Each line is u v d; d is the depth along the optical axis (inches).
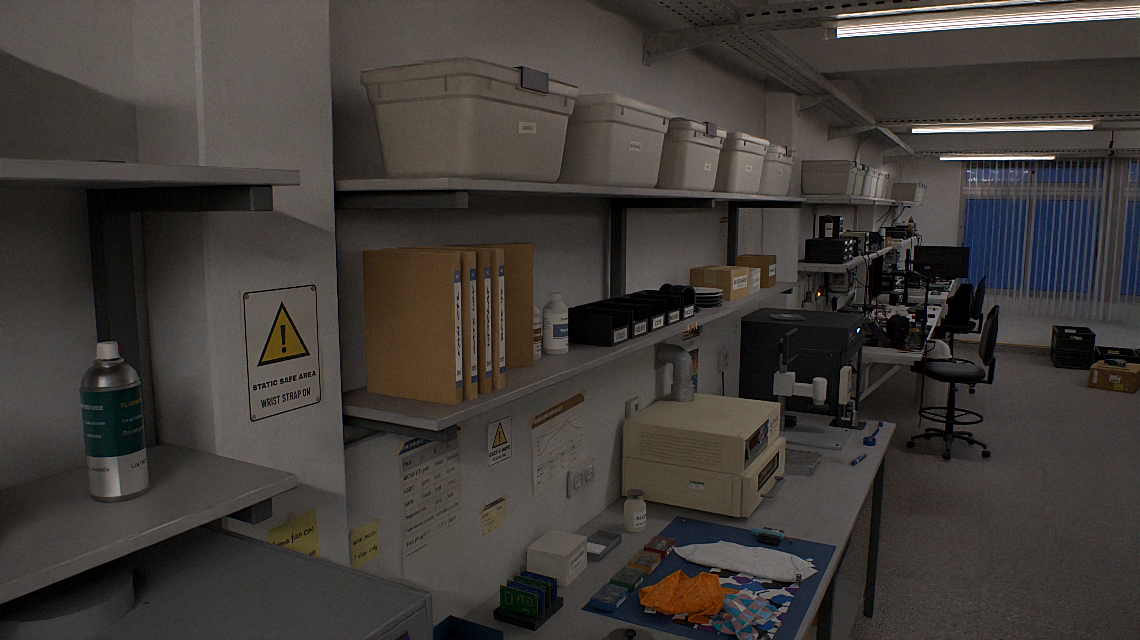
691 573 78.92
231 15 41.63
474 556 71.47
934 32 144.99
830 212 236.76
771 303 166.29
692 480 94.02
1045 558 158.91
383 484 59.72
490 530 73.51
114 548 30.42
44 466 40.01
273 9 44.08
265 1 43.54
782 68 131.12
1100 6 82.66
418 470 63.37
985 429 254.36
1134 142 344.51
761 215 164.71
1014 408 280.90
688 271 126.55
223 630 31.43
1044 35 136.40
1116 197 361.22
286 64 45.24
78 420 41.54
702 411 101.91
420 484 63.71
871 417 270.18
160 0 41.00
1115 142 348.15
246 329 43.98
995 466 217.46
